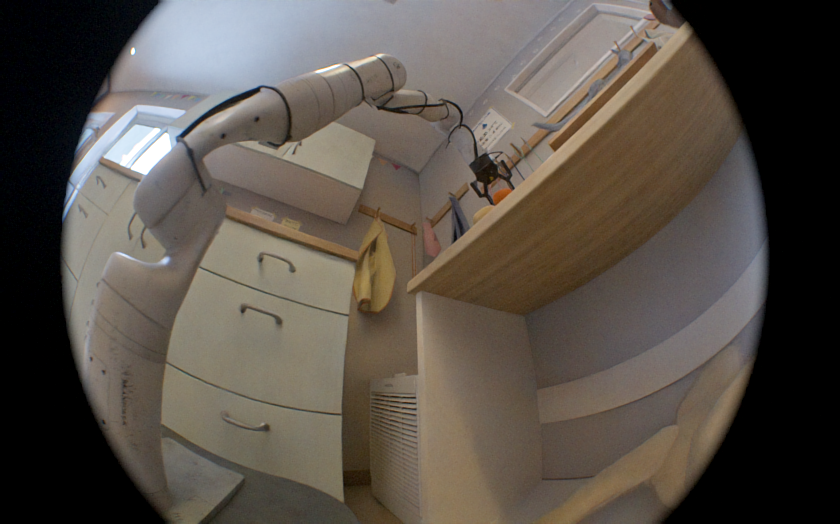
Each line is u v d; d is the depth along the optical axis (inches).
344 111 10.06
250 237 17.24
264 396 11.62
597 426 11.81
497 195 22.58
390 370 37.18
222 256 14.48
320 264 20.94
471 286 18.36
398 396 22.41
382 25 35.99
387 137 69.52
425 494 8.94
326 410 14.02
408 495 13.15
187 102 28.78
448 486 9.76
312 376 15.01
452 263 15.22
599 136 6.38
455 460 11.42
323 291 19.72
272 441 9.81
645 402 8.05
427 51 43.96
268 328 14.75
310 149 37.58
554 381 19.45
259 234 18.03
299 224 41.28
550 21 26.59
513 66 41.83
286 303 16.87
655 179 7.11
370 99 13.73
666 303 9.65
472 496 9.71
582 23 17.91
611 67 14.29
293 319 16.58
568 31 22.37
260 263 16.89
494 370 18.59
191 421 5.92
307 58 40.89
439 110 19.20
